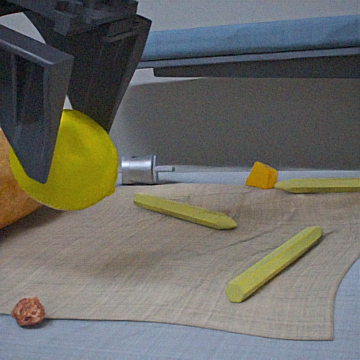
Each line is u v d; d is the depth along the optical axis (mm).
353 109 710
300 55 623
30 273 470
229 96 750
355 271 423
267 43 626
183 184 678
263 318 368
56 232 558
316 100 720
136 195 606
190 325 369
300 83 722
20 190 550
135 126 796
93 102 446
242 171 766
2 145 551
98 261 482
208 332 360
